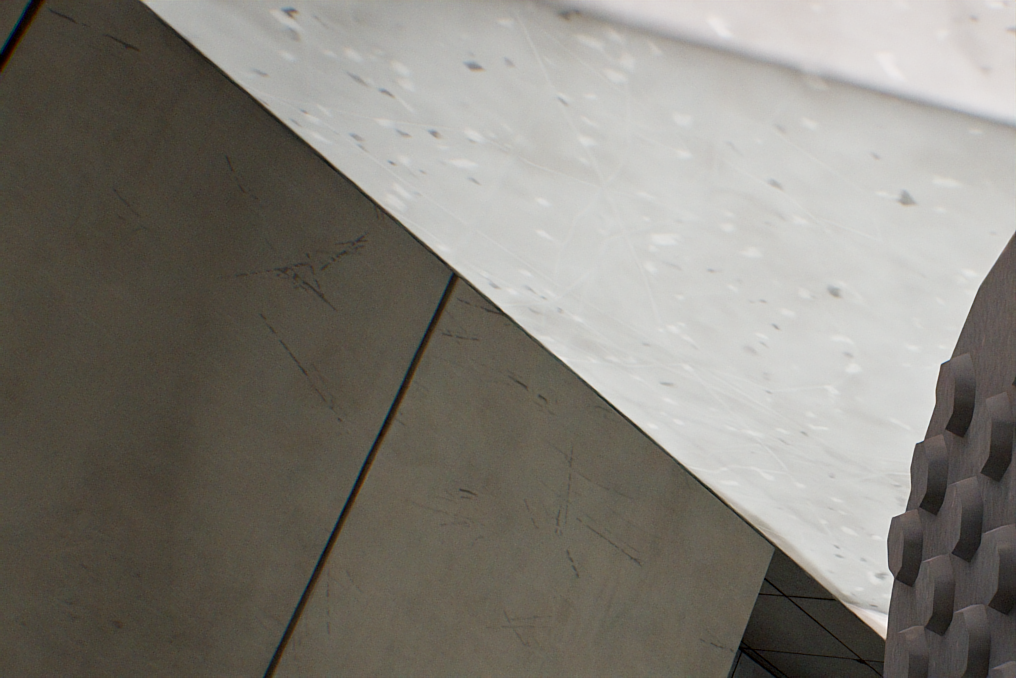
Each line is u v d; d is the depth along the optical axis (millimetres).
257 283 1584
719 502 2039
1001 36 113
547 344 171
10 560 1433
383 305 1683
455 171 148
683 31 122
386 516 1695
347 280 1653
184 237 1532
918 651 77
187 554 1544
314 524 1636
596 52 127
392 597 1704
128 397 1499
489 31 129
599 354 169
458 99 138
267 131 1587
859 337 152
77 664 1477
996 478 69
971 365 73
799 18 117
